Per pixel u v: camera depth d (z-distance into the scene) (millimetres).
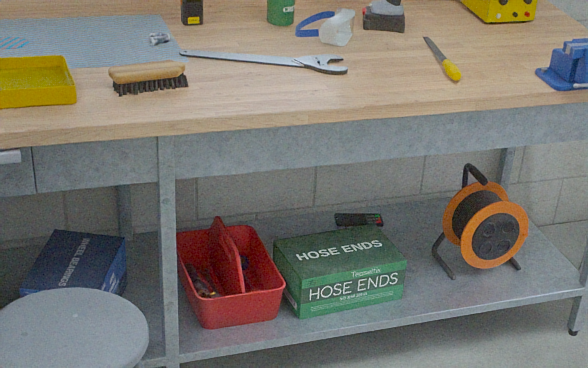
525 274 3240
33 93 2213
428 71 2665
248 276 3041
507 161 3557
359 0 3015
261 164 2474
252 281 3023
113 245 2806
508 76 2703
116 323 2108
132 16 2726
